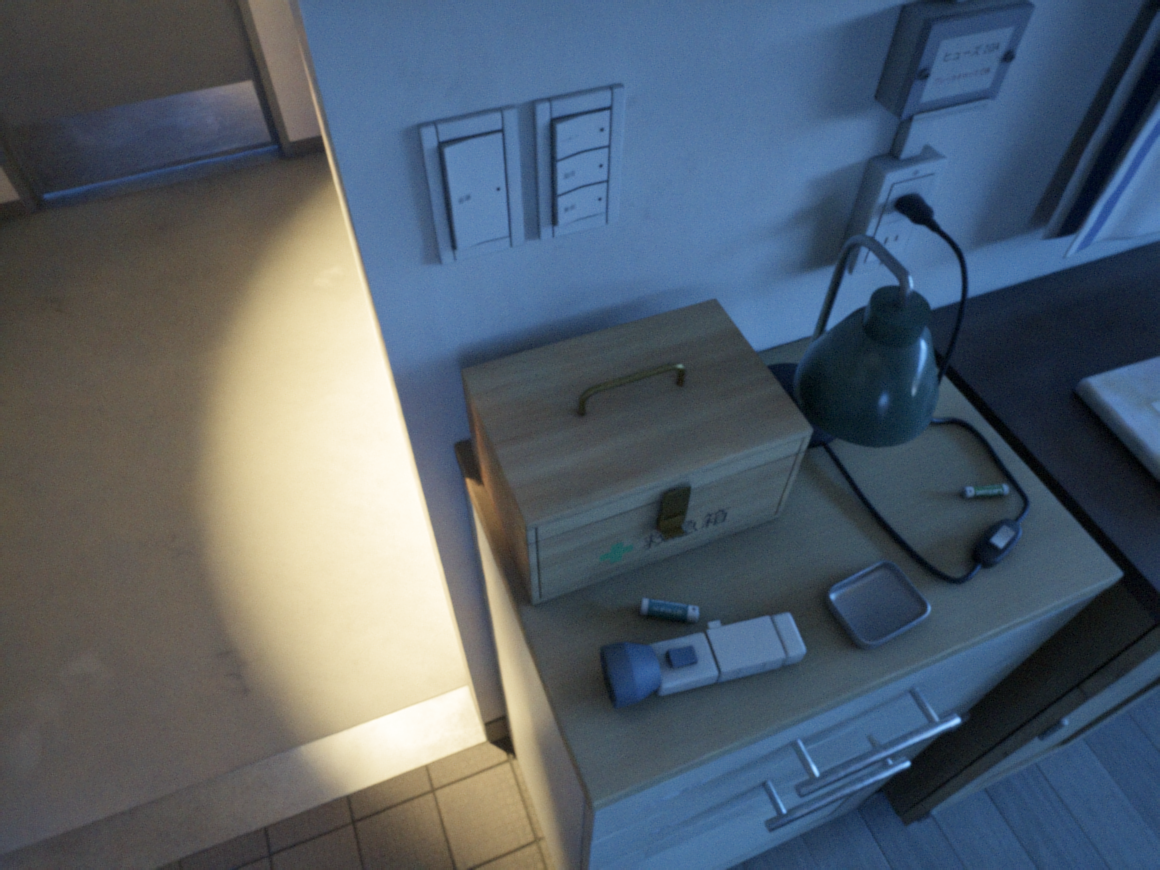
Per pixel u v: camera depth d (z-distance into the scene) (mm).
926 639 681
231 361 2135
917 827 1428
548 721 734
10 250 2423
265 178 2654
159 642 1641
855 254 789
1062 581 716
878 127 708
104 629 1657
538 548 627
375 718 1548
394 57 503
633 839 779
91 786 1464
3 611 1681
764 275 801
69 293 2302
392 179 567
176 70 2461
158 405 2038
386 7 479
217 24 2410
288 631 1658
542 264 680
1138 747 1513
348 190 560
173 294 2299
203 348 2165
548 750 822
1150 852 1399
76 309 2260
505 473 624
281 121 2624
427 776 1481
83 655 1622
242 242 2446
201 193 2602
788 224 758
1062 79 750
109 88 2426
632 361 698
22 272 2359
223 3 2374
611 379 647
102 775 1476
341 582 1729
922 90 641
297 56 2491
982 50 633
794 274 818
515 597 705
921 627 688
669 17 554
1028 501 758
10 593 1707
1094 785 1471
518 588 711
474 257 637
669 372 690
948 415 836
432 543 1071
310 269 2368
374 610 1689
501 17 510
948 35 609
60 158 2520
